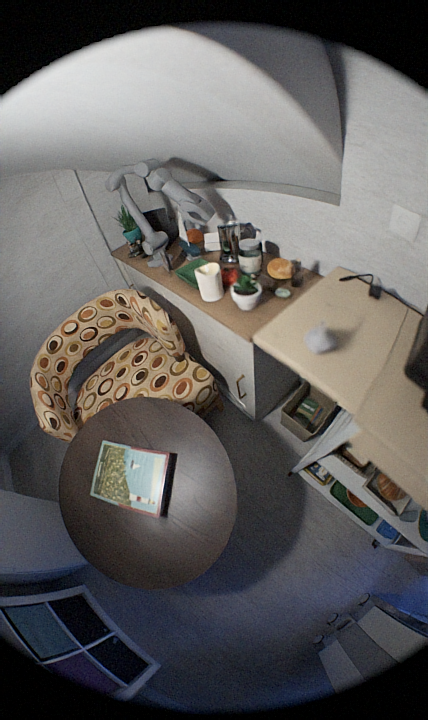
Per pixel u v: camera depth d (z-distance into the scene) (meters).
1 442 1.178
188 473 0.586
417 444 0.245
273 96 0.142
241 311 0.619
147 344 1.088
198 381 0.919
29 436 1.366
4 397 1.088
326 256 0.607
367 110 0.126
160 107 0.213
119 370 1.014
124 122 0.267
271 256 0.783
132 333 1.711
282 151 0.378
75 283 1.143
